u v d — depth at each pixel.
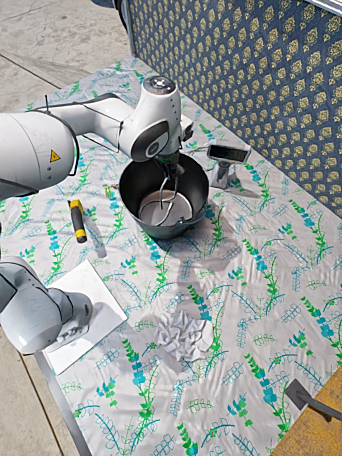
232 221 1.030
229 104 1.146
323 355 0.812
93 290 0.906
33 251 0.988
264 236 0.998
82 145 1.227
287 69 0.839
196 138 1.233
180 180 1.023
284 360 0.807
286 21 0.763
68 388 0.784
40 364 0.817
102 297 0.894
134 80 1.437
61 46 3.946
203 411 0.752
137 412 0.754
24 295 0.530
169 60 1.304
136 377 0.793
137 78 1.445
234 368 0.800
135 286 0.921
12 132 0.291
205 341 0.833
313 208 1.050
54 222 1.043
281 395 0.767
